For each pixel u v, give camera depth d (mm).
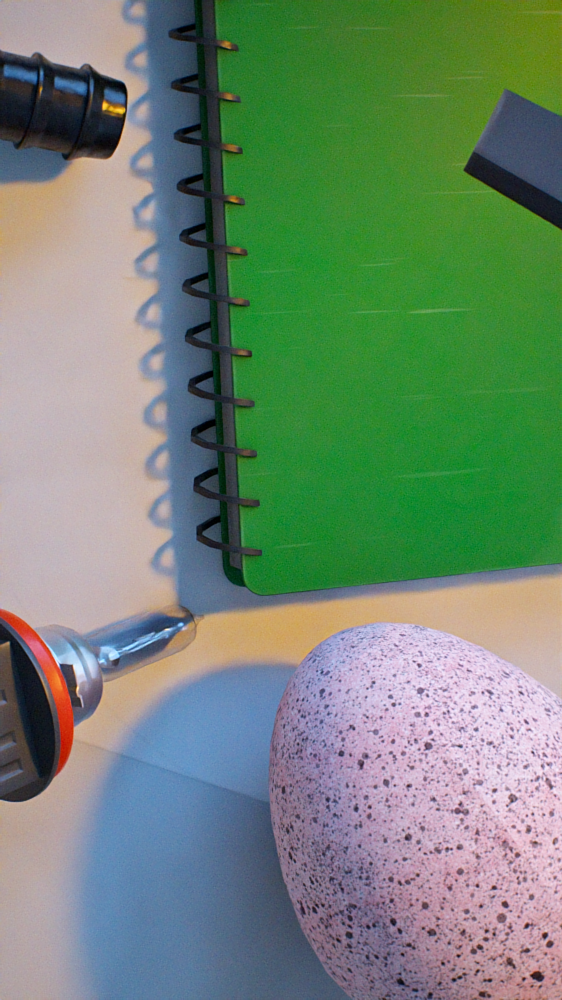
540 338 355
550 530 360
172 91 340
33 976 350
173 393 347
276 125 335
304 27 334
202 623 353
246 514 341
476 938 313
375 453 347
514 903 312
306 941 367
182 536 350
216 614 354
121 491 345
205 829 358
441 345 349
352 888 318
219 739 357
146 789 353
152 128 340
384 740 317
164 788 354
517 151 143
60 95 318
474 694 322
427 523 352
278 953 365
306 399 342
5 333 336
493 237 350
